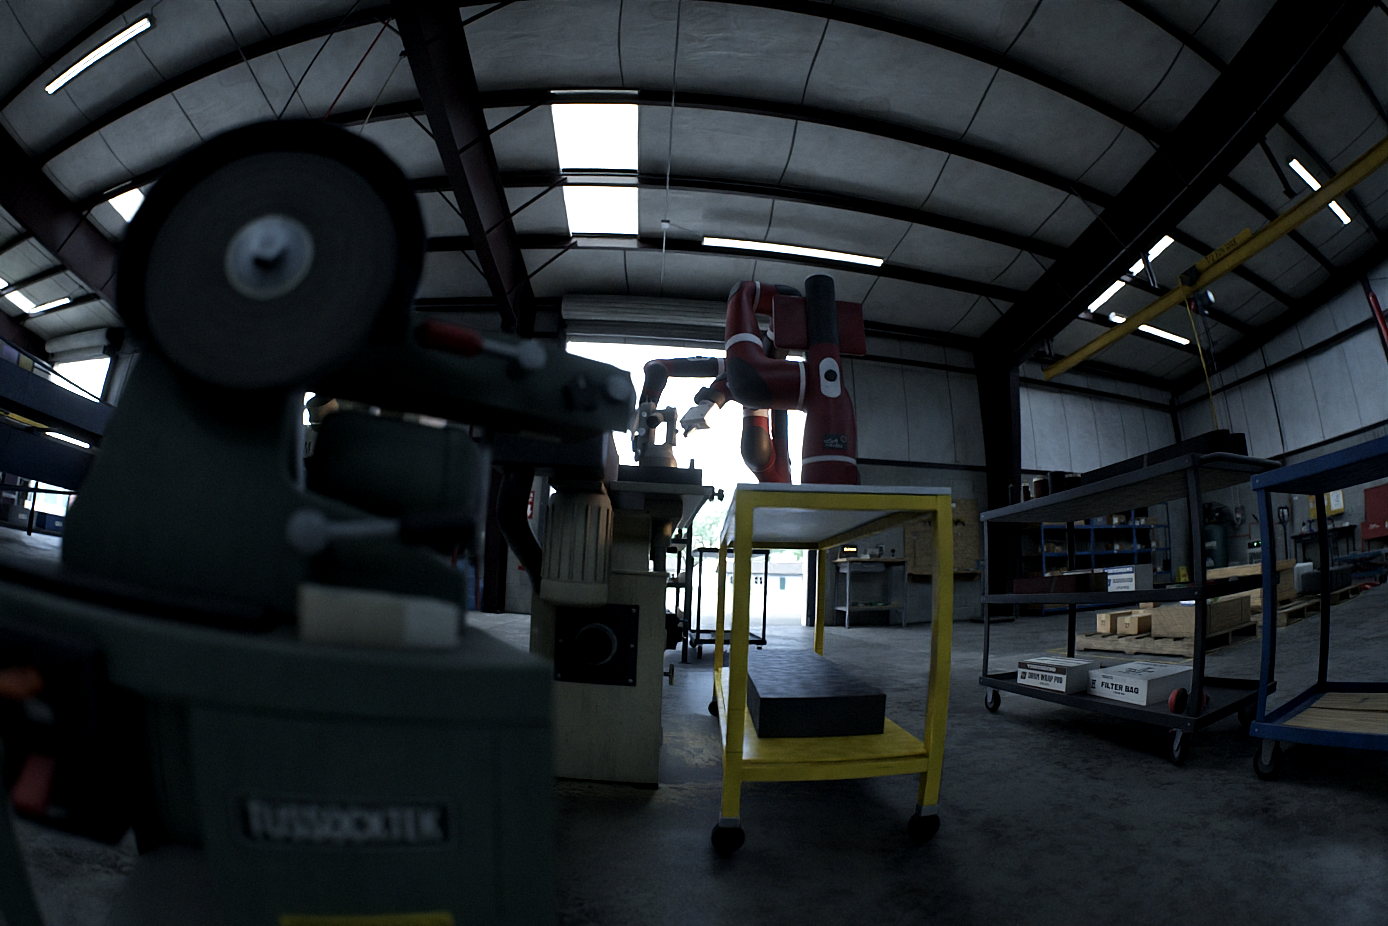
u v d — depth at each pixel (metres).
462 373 0.464
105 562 0.217
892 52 3.727
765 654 1.906
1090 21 2.731
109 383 7.373
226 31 2.789
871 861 0.834
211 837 0.166
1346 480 0.644
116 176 3.915
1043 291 6.396
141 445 0.245
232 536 0.283
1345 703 0.532
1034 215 5.414
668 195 5.937
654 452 1.431
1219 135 2.779
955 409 8.271
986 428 8.036
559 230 6.570
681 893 0.750
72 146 3.057
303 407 0.431
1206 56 2.330
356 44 3.476
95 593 0.170
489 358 0.482
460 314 8.107
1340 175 1.503
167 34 2.463
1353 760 0.421
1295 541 4.890
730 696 0.987
